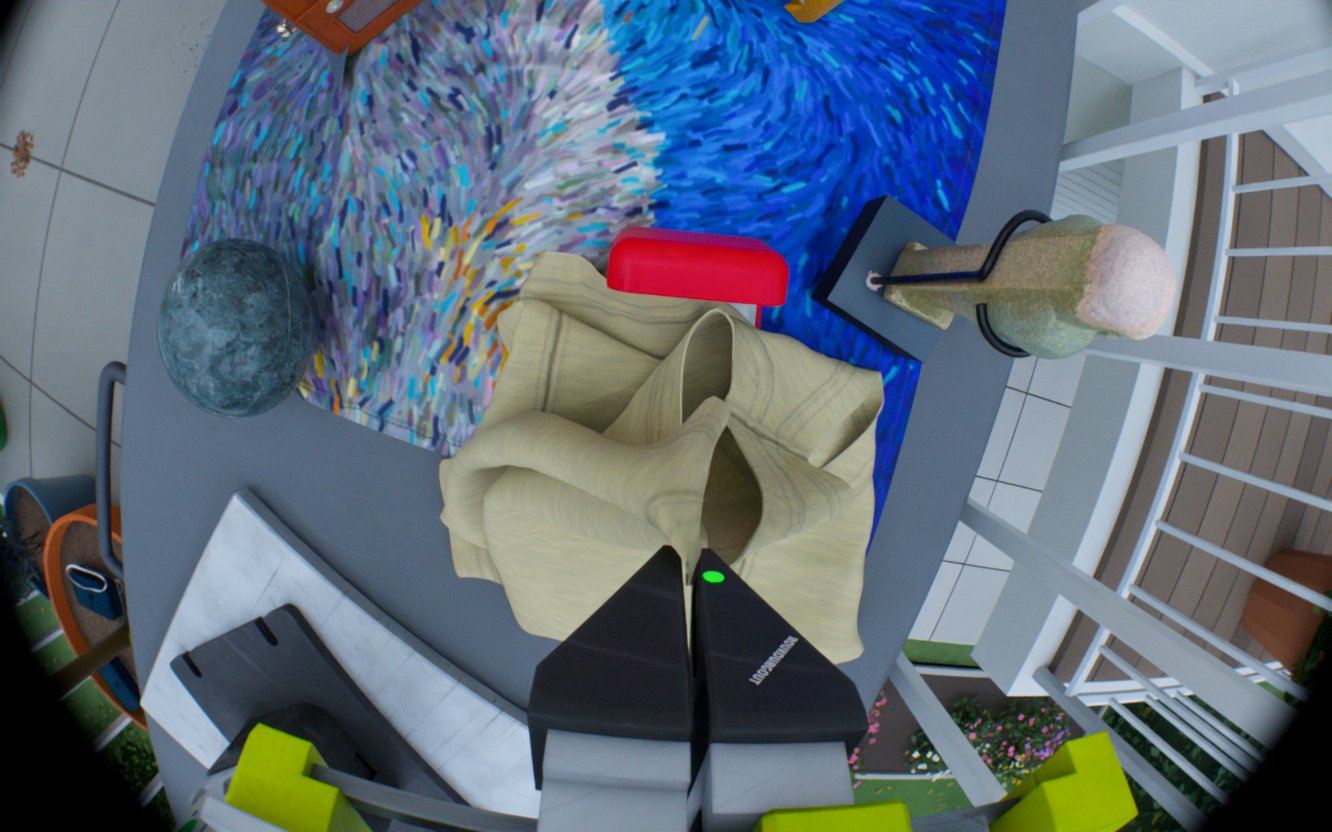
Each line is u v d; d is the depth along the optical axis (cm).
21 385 75.0
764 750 9.1
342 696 26.3
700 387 26.1
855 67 28.9
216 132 27.0
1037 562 27.1
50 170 74.1
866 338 29.5
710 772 8.7
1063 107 29.8
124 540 27.4
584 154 28.3
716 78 28.2
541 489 21.0
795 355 25.8
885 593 30.2
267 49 27.0
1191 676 14.8
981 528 33.1
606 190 27.8
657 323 25.1
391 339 28.1
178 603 27.8
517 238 28.3
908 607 30.3
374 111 27.6
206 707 25.8
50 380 75.7
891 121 29.1
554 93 28.1
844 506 24.1
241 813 6.2
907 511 30.1
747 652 11.2
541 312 25.4
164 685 26.4
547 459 18.1
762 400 24.9
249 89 27.0
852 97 29.0
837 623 27.4
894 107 29.1
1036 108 29.7
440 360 28.3
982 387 30.0
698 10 27.7
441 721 27.6
